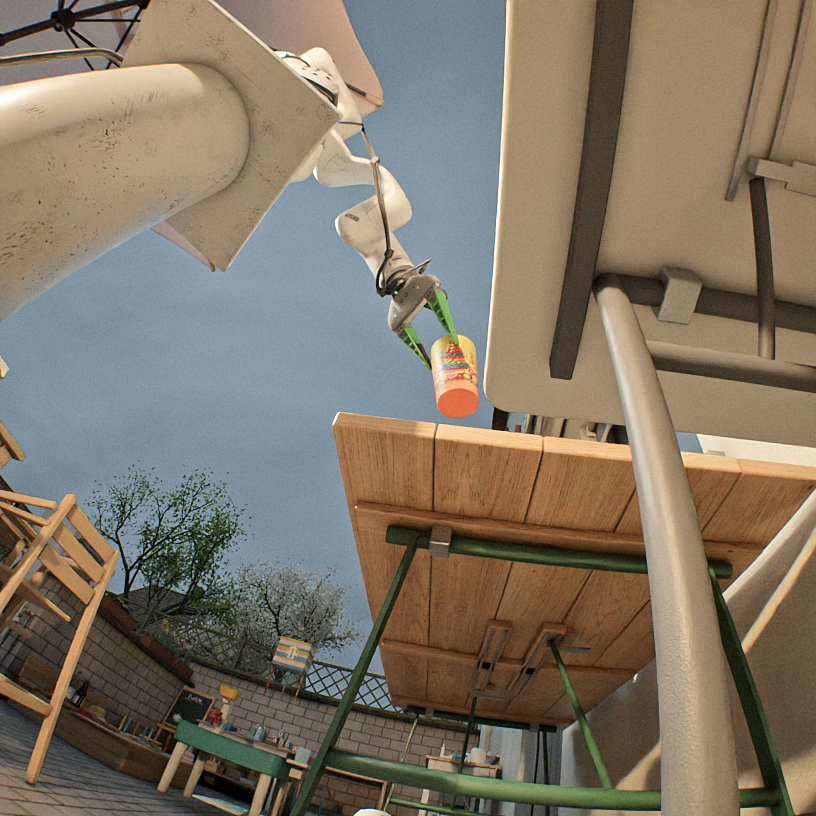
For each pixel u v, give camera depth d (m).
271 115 0.344
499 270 0.364
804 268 0.289
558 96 0.265
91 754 2.158
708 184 0.275
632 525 0.587
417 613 0.900
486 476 0.580
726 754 0.097
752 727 0.391
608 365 0.397
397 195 0.749
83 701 3.089
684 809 0.091
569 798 0.355
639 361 0.237
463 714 1.364
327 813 3.953
